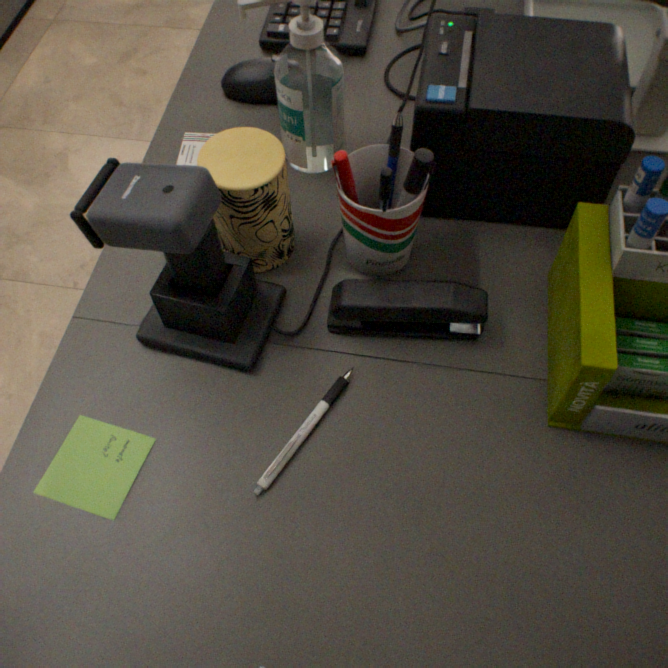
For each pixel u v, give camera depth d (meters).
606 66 0.615
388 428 0.586
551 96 0.595
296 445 0.572
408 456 0.572
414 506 0.549
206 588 0.521
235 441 0.585
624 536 0.531
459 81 0.614
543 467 0.563
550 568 0.520
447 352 0.626
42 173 2.100
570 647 0.490
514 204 0.679
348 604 0.511
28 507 0.561
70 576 0.530
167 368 0.628
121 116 2.229
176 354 0.635
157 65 2.366
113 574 0.530
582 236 0.562
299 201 0.735
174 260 0.557
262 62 0.807
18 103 2.285
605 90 0.598
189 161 0.743
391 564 0.526
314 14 0.877
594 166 0.622
